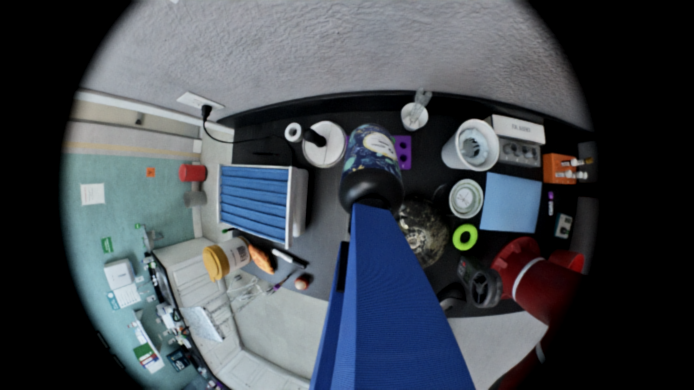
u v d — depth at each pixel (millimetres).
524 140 236
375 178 86
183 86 246
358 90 324
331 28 158
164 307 1117
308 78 286
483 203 318
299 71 261
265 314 1798
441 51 162
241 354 1893
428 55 179
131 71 132
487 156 230
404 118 371
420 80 249
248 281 1840
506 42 93
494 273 207
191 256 1524
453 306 306
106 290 631
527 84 136
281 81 294
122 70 116
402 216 353
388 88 300
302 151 473
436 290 362
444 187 353
